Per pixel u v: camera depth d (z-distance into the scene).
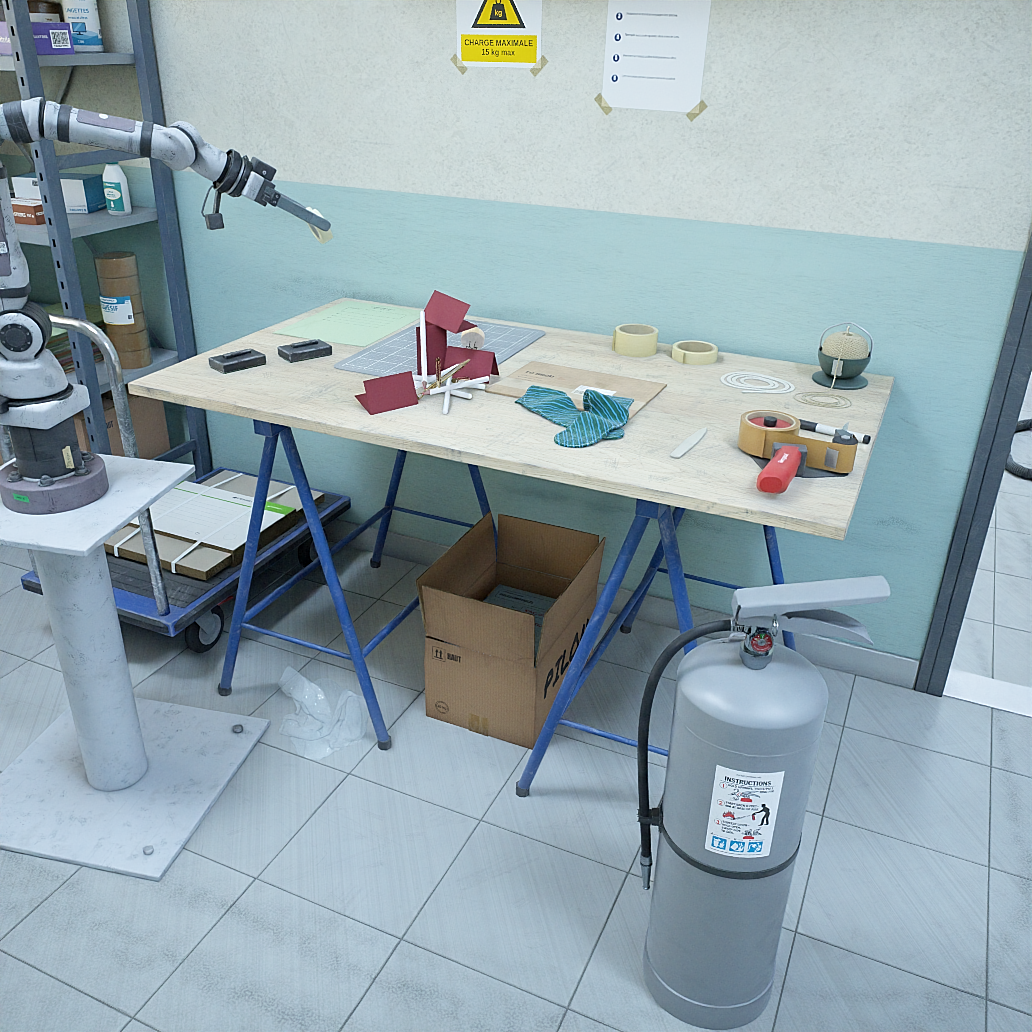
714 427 1.718
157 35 2.411
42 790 1.909
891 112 1.816
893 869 1.788
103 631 1.766
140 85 2.431
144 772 1.953
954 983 1.576
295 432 2.758
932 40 1.743
